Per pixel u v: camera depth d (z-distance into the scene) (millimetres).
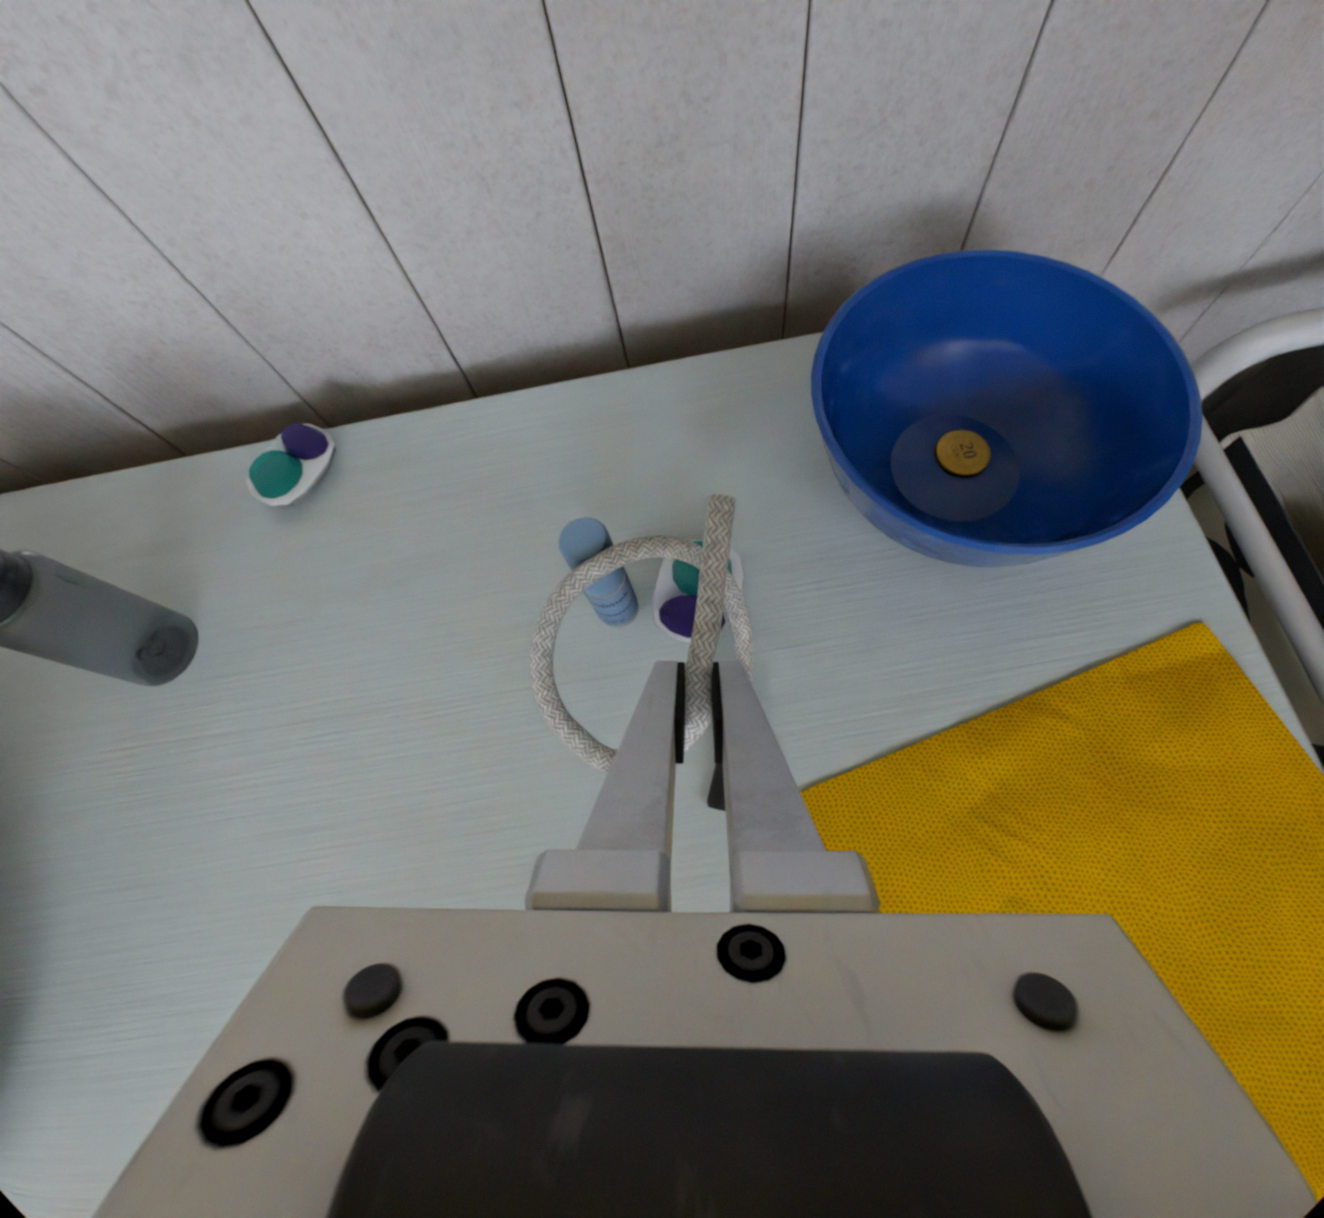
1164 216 335
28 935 250
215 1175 57
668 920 83
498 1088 53
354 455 319
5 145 228
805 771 243
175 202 256
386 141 248
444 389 376
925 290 259
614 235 300
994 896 220
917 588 264
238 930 243
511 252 300
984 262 251
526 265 308
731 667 179
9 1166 220
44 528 323
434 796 254
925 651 254
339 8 208
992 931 80
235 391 353
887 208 308
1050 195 314
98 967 243
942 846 227
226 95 226
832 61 245
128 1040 233
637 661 265
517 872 240
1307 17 249
